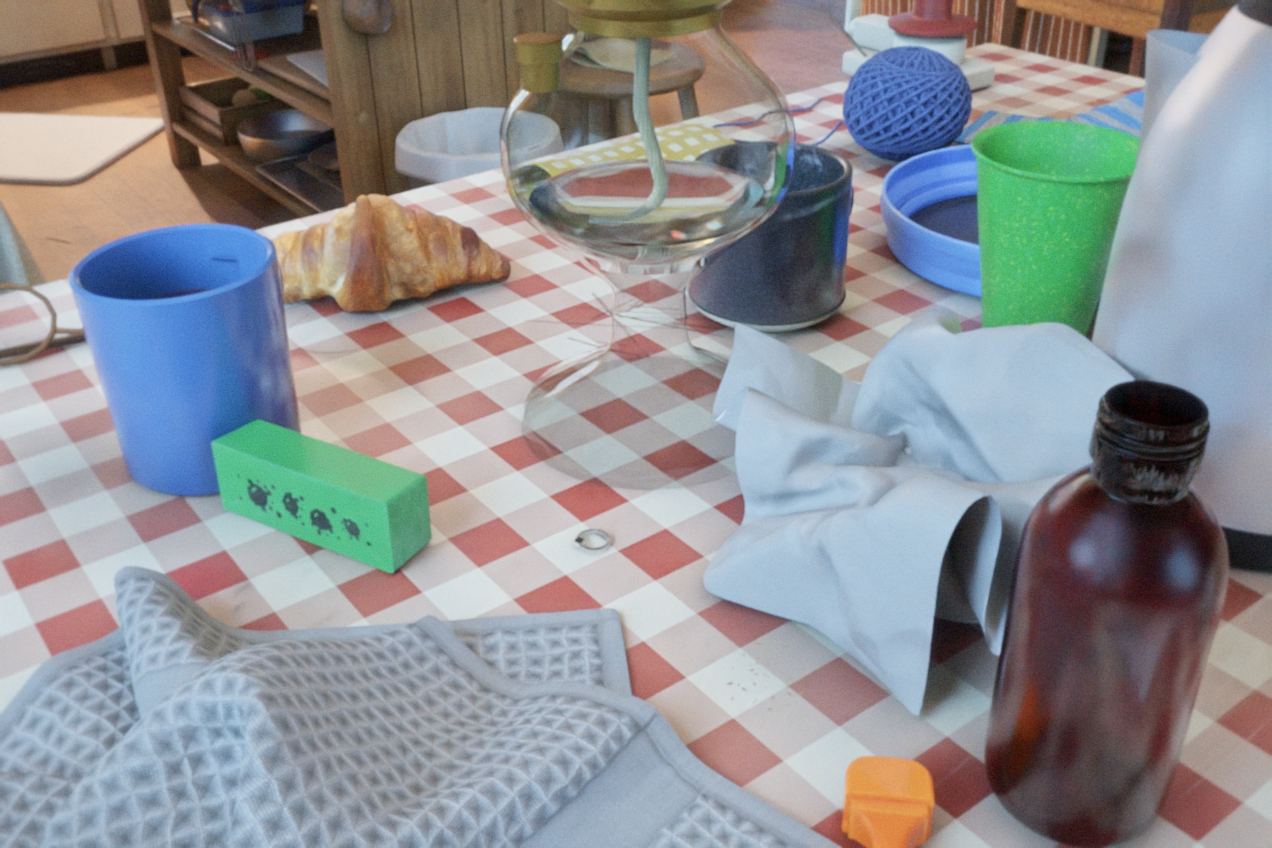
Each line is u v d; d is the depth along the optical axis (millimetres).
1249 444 460
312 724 354
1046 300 607
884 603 405
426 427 592
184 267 568
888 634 411
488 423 594
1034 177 569
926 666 406
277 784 328
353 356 655
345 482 491
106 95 3767
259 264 556
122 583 445
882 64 868
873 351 649
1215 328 450
